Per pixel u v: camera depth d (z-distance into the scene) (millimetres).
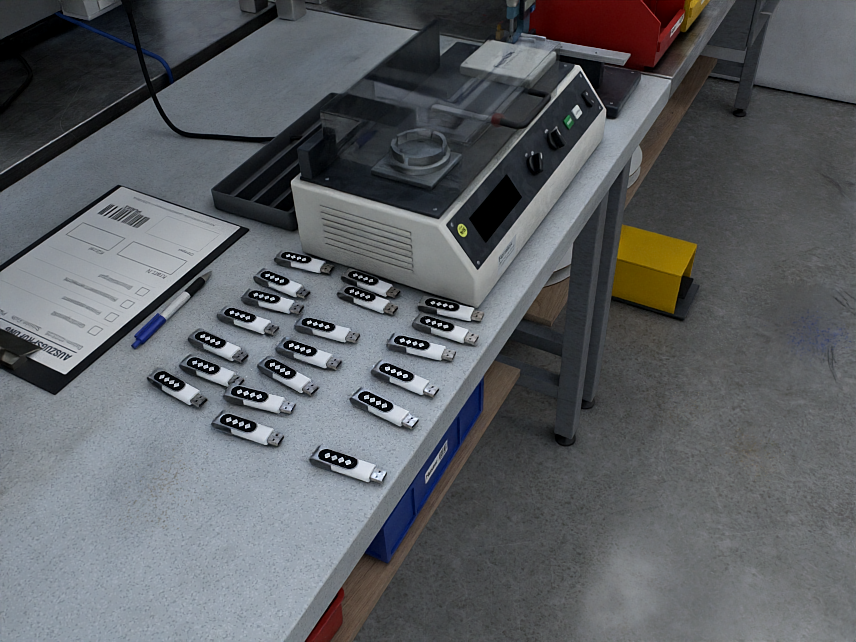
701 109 3043
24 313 973
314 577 710
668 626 1592
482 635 1592
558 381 1825
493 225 954
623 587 1655
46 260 1047
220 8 1633
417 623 1614
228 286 1001
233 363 904
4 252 1068
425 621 1617
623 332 2193
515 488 1839
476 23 1538
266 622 682
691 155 2816
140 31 1565
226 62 1454
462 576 1685
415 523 1546
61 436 836
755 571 1670
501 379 1808
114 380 892
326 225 981
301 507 763
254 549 733
